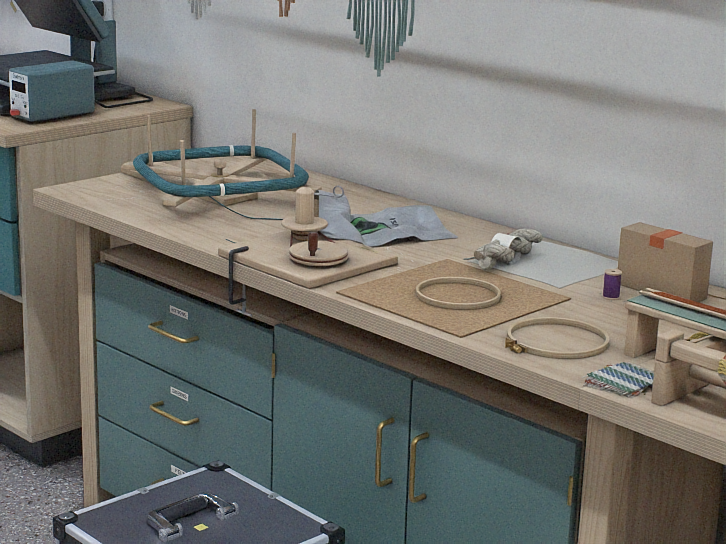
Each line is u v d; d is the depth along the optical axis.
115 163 3.678
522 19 3.006
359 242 3.001
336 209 3.037
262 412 2.983
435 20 3.171
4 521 3.484
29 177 3.510
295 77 3.518
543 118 3.018
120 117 3.657
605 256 2.960
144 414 3.281
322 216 3.019
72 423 3.779
